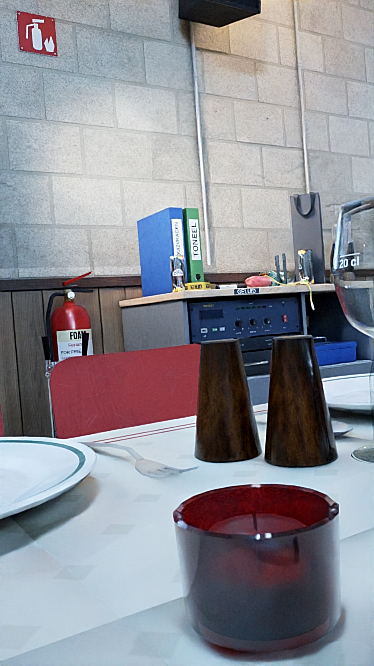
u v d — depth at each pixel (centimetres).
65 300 219.3
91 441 59.9
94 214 238.5
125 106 246.8
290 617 20.8
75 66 236.0
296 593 20.9
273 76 288.5
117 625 22.8
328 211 305.4
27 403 222.0
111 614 23.7
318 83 303.8
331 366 235.2
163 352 122.0
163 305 211.4
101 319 238.3
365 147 320.8
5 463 47.7
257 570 22.6
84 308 220.0
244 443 47.1
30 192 225.3
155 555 29.3
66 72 234.0
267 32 287.3
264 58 285.9
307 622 21.9
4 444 51.0
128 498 39.3
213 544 30.2
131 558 29.2
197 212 224.5
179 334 203.4
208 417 47.5
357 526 31.1
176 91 260.0
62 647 21.5
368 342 247.1
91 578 27.2
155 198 253.2
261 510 34.9
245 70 279.7
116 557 29.5
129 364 117.4
